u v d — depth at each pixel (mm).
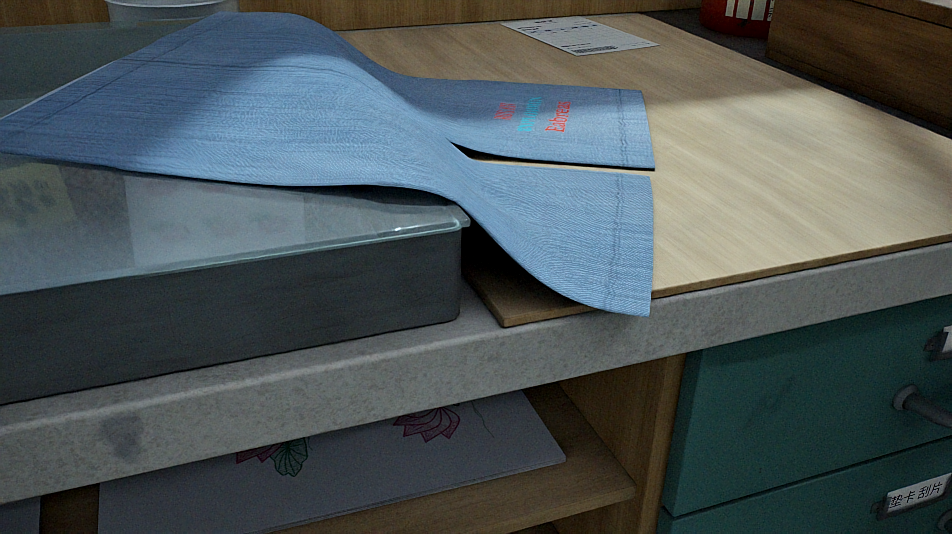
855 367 552
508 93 702
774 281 455
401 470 569
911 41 696
